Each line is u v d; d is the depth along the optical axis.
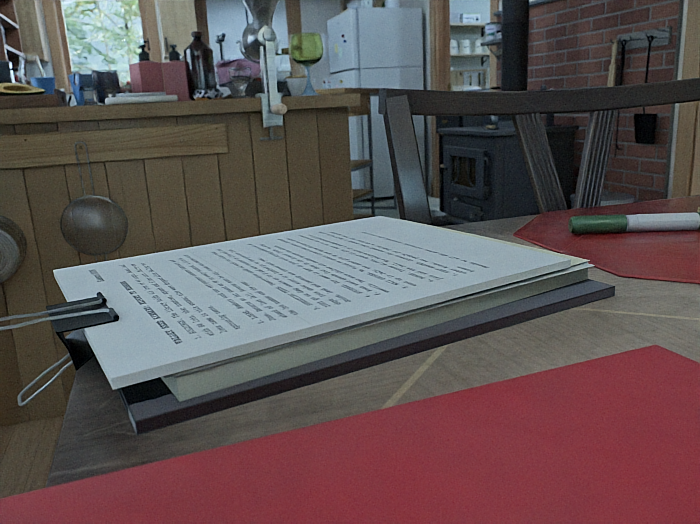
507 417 0.234
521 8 3.341
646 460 0.202
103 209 1.739
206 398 0.264
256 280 0.369
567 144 3.356
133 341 0.281
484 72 7.075
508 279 0.355
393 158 0.720
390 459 0.210
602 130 0.789
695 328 0.330
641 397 0.244
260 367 0.281
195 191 1.811
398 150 0.713
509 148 3.249
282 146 1.864
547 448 0.212
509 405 0.243
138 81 1.878
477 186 3.388
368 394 0.274
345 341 0.305
